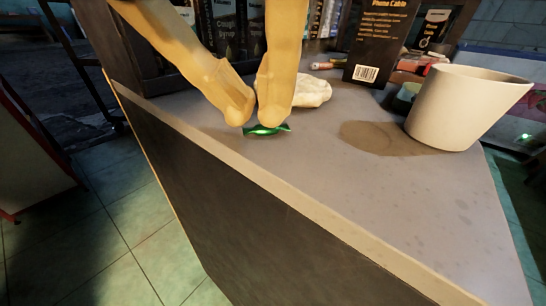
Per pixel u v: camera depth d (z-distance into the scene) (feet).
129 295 2.481
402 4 0.737
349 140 0.524
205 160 0.596
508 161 5.439
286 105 0.373
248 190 0.500
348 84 0.984
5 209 3.009
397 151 0.491
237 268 1.078
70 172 3.481
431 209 0.341
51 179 3.320
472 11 1.917
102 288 2.527
